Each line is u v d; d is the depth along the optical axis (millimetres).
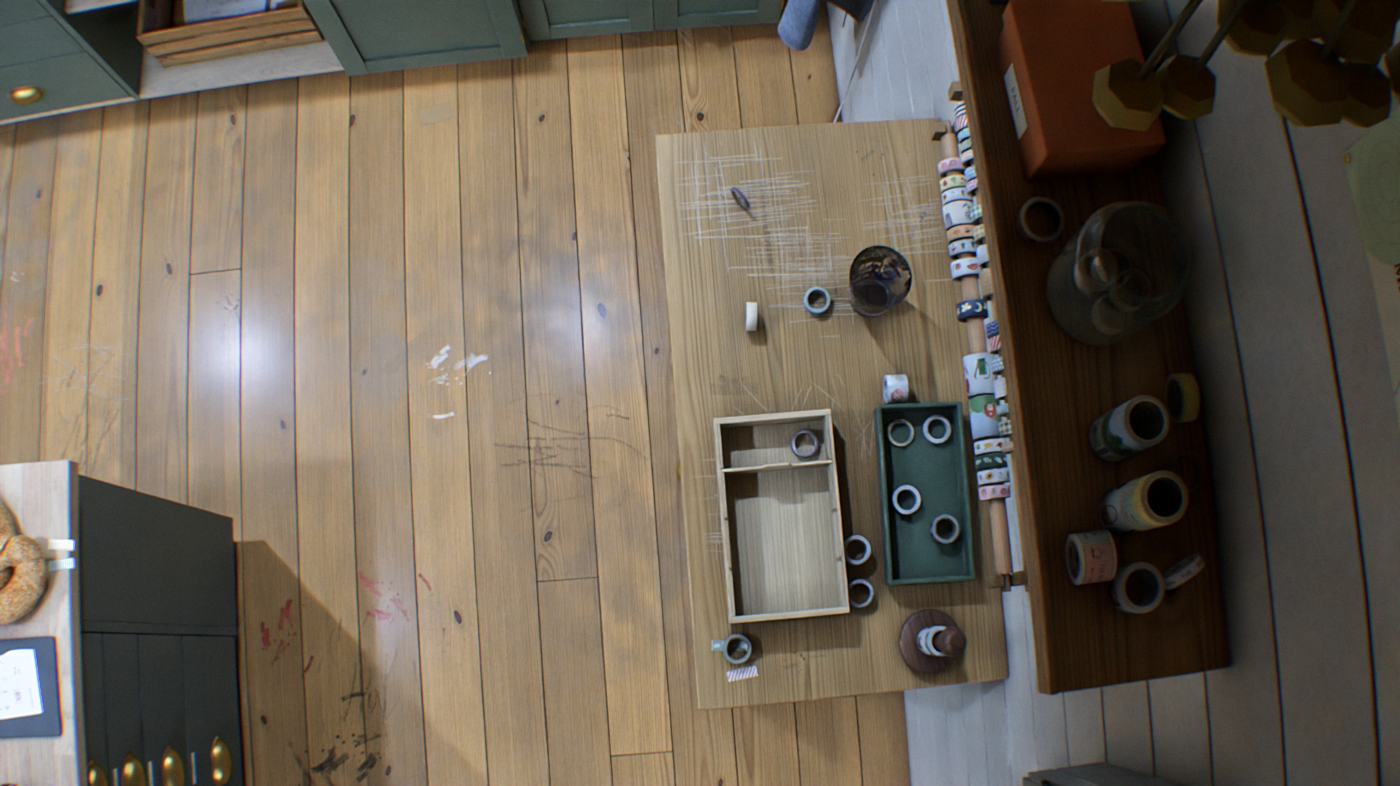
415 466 2541
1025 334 940
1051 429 926
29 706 1583
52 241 2647
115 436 2558
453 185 2658
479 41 2547
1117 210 959
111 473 2543
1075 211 959
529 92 2699
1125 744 1142
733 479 1640
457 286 2614
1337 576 717
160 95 2622
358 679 2459
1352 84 284
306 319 2604
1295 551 777
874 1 2032
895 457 1643
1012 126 973
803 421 1651
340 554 2508
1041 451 922
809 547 1622
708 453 1652
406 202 2652
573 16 2552
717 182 1725
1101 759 1218
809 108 2687
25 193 2673
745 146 1735
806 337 1681
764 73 2704
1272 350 795
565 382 2573
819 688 1592
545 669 2461
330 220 2647
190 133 2693
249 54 2622
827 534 1625
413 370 2580
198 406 2570
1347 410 694
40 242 2648
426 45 2538
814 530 1627
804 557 1620
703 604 1614
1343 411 704
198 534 2233
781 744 2429
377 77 2712
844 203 1718
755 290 1695
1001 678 1592
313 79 2713
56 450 2553
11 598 1576
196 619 2181
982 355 1403
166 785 1946
